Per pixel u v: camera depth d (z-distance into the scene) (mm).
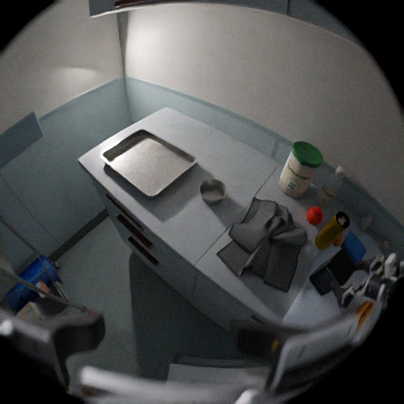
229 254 518
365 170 475
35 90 686
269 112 637
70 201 1245
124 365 930
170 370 616
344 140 488
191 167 697
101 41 787
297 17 175
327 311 392
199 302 921
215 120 834
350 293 289
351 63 325
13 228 931
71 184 1186
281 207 595
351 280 435
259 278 476
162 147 777
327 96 450
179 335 1090
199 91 787
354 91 371
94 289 1260
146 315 1171
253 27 456
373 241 504
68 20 569
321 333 54
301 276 469
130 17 701
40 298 906
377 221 509
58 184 1101
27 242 971
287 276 466
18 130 707
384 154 390
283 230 516
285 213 565
